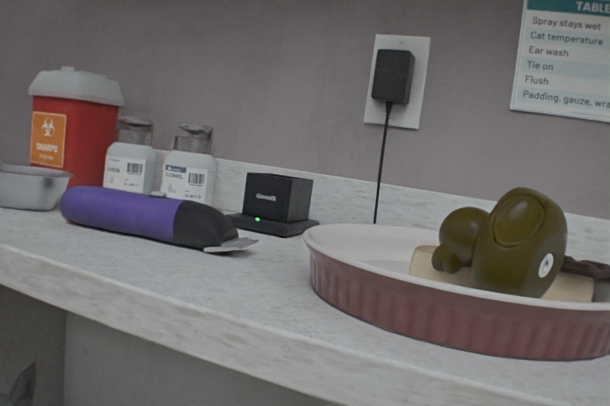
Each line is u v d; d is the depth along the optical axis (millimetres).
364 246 481
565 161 577
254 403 723
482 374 251
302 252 507
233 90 742
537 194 332
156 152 783
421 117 640
